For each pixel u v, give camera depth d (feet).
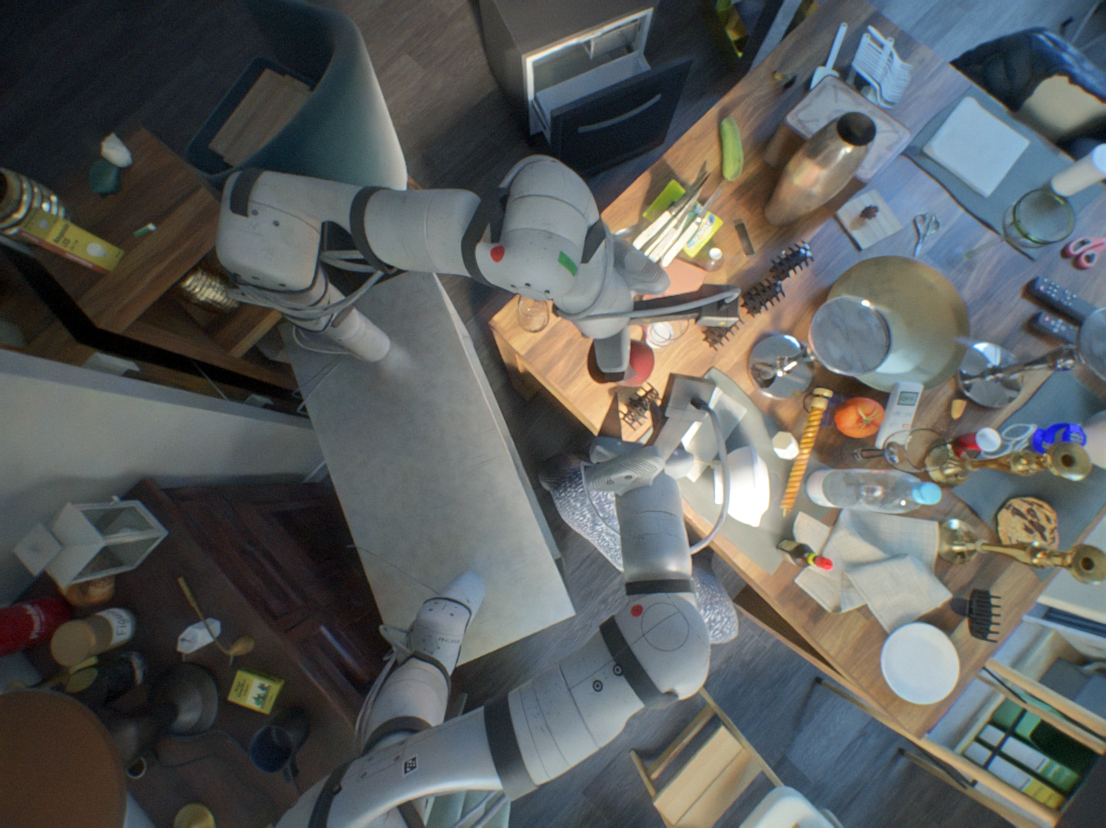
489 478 3.455
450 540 3.401
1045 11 6.231
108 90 6.472
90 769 1.727
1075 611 3.080
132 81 6.481
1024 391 3.070
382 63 6.396
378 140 4.394
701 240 3.210
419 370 3.583
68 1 6.709
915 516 2.981
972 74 3.549
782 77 3.381
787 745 5.077
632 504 1.428
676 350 3.175
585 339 3.204
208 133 4.696
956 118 3.305
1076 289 3.155
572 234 1.031
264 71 4.778
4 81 6.551
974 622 2.727
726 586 5.326
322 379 3.575
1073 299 3.086
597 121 5.094
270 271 1.334
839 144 2.477
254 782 2.632
